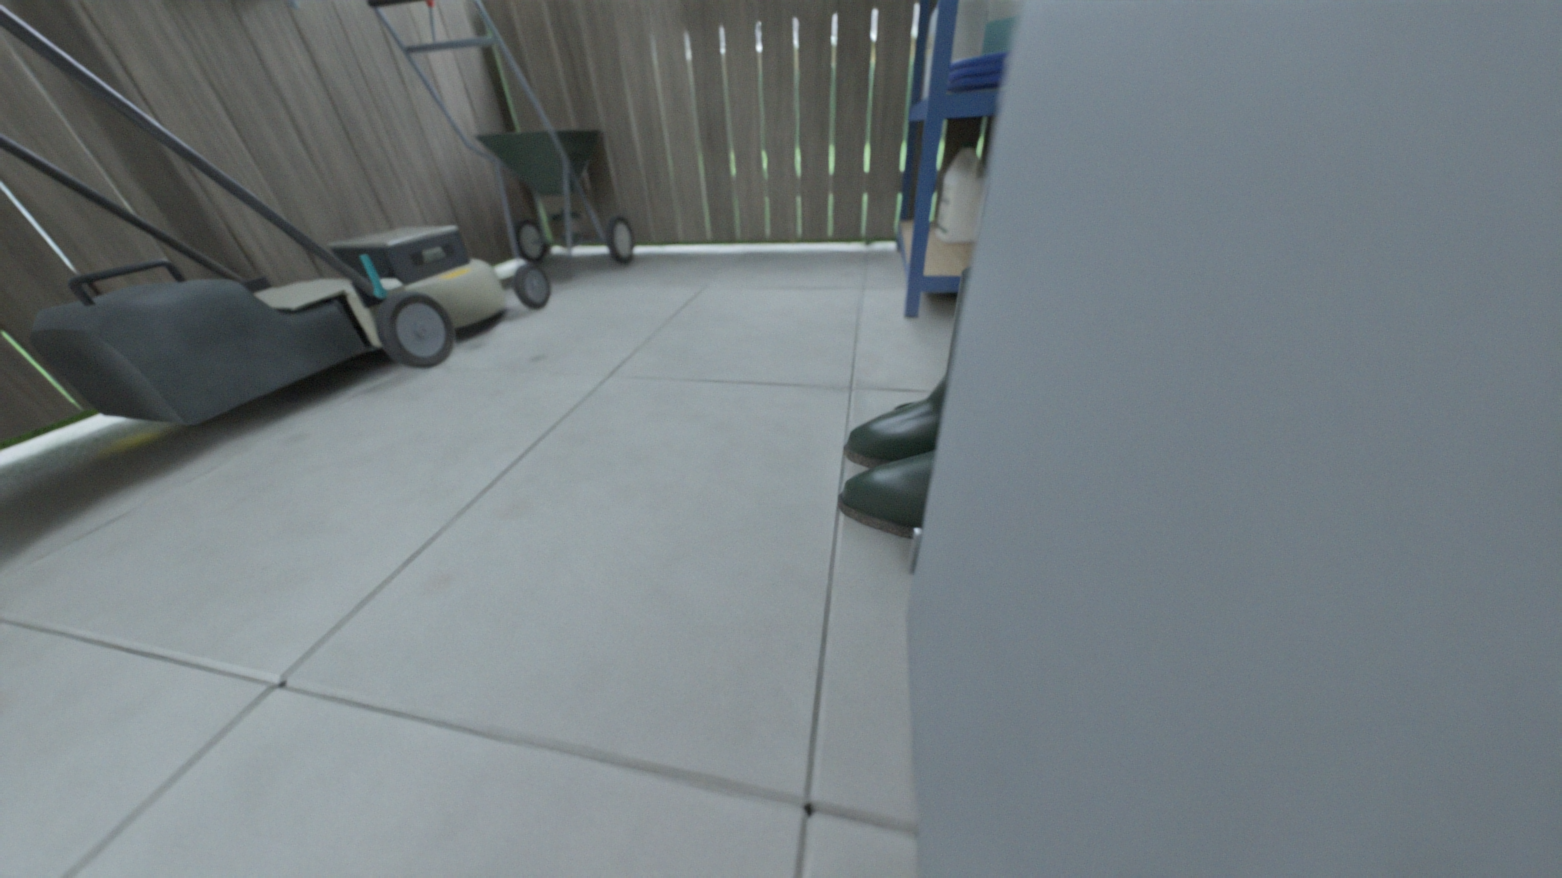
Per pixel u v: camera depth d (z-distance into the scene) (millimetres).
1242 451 66
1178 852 73
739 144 1953
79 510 756
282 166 1278
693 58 1822
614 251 1964
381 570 610
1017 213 177
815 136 1881
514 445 850
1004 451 174
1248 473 65
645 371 1092
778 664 473
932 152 1072
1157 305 88
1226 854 64
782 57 1763
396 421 952
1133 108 101
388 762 416
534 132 1674
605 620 528
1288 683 57
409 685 476
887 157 1870
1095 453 107
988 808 165
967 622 210
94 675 505
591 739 423
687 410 925
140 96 1033
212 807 394
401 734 436
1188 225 81
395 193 1584
